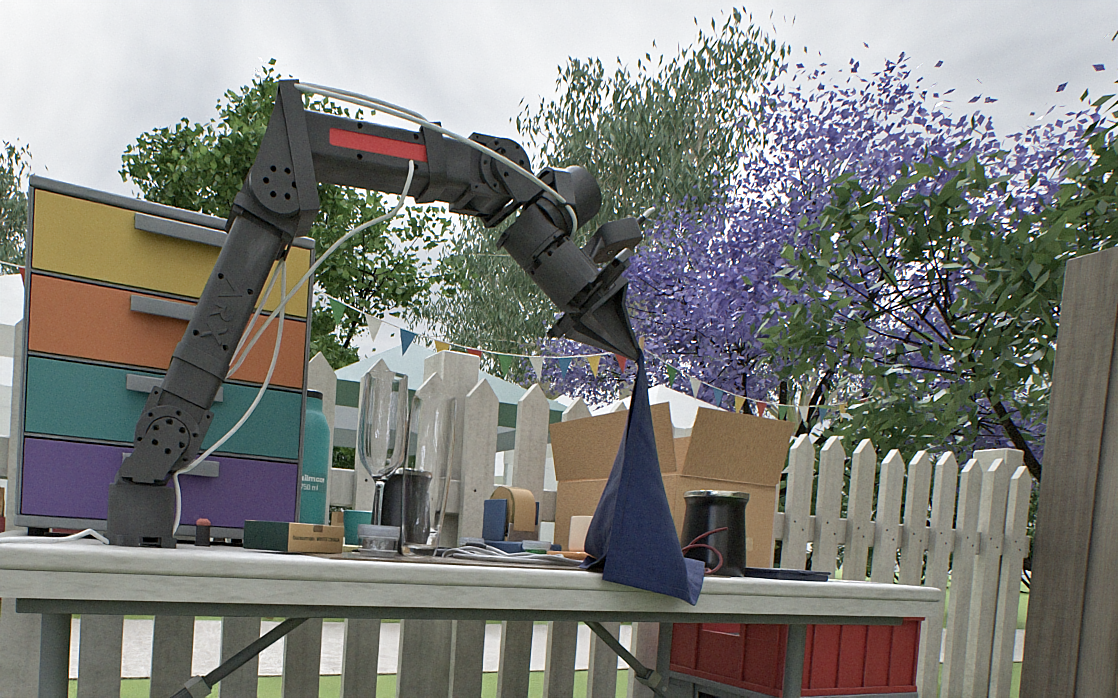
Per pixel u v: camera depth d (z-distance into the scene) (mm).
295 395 923
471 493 1472
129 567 577
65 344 817
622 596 775
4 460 1159
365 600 660
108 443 843
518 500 1278
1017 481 2200
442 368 1496
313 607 674
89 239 821
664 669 1359
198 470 863
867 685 1430
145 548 652
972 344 3717
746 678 1400
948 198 3729
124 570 577
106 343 834
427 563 704
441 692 1536
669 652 1360
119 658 1227
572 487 1352
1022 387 3838
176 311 843
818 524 1888
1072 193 3784
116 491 671
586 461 1302
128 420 848
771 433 1160
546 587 735
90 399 830
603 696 1634
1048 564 2231
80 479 831
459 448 1519
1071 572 2182
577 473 1331
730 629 1663
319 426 1155
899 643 1460
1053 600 2216
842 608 913
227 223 727
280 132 680
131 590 581
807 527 1861
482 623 1499
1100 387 2147
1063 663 2189
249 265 694
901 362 4031
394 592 671
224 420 891
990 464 2301
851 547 1930
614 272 750
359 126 725
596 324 792
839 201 3824
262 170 677
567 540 1359
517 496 1281
